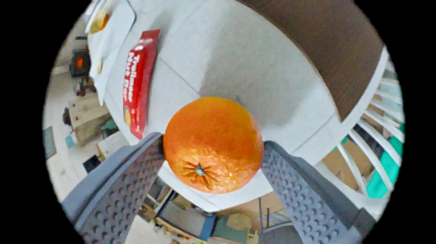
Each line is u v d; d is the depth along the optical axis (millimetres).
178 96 86
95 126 902
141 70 66
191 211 1615
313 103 64
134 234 617
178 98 87
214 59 70
